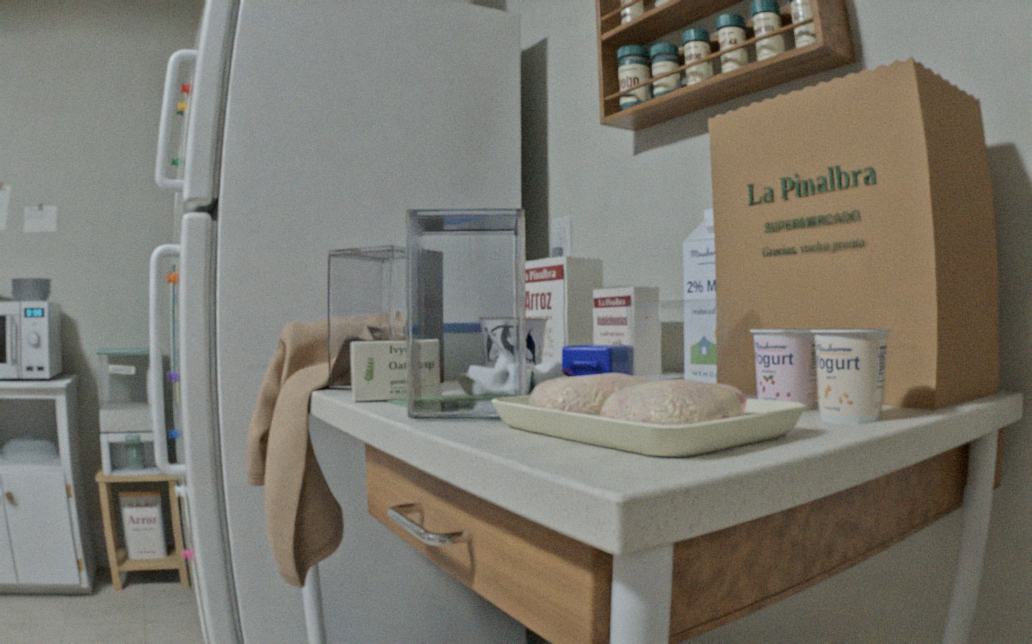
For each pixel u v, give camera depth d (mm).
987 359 609
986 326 610
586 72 1393
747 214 755
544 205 1538
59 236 2261
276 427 874
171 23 2474
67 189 2274
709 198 1105
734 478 357
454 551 548
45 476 1883
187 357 1108
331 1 1238
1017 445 648
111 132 2366
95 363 2347
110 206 2379
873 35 807
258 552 1161
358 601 1259
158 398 1107
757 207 742
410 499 630
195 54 1132
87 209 2325
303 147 1219
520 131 1463
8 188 2126
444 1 1367
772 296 727
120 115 2383
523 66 1615
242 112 1156
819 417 547
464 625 1377
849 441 426
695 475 355
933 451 488
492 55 1427
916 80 546
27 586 1817
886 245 592
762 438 442
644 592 353
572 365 815
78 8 2235
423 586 1332
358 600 1259
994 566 657
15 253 2155
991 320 618
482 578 506
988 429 560
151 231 2476
